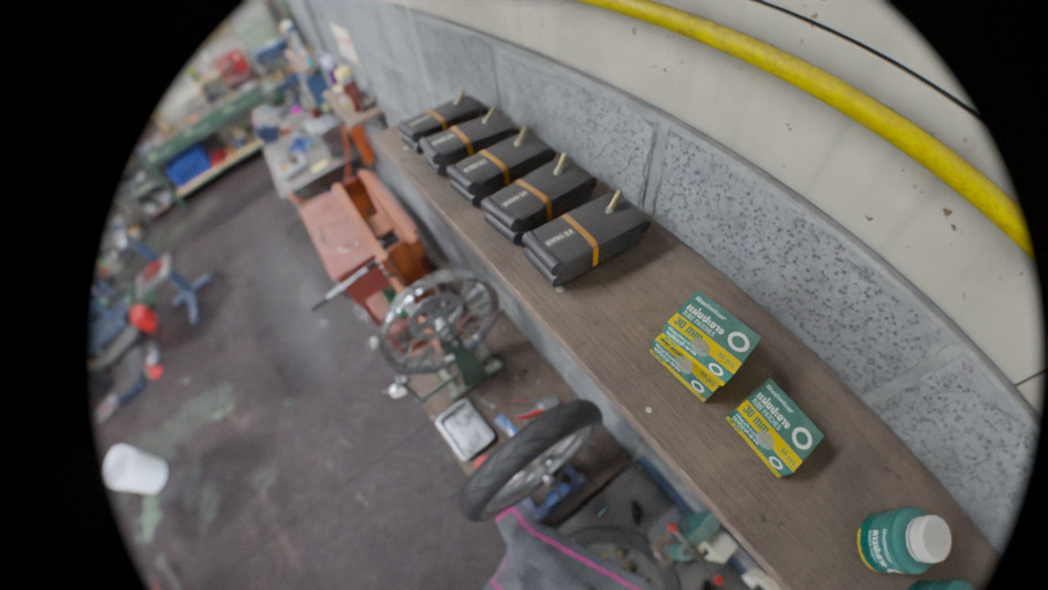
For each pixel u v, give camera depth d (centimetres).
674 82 35.7
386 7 74.0
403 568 185.7
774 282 40.6
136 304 260.5
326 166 221.7
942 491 32.3
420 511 200.8
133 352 248.6
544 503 128.0
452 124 59.4
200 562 177.5
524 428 83.6
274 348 252.3
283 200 338.7
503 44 52.1
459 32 58.5
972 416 26.7
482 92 66.6
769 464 34.4
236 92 321.8
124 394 222.8
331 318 264.2
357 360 246.9
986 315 22.7
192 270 297.4
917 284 27.2
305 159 228.6
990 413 24.8
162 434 217.1
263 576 178.0
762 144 32.5
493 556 190.1
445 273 110.2
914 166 22.2
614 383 39.3
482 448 139.3
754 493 33.7
